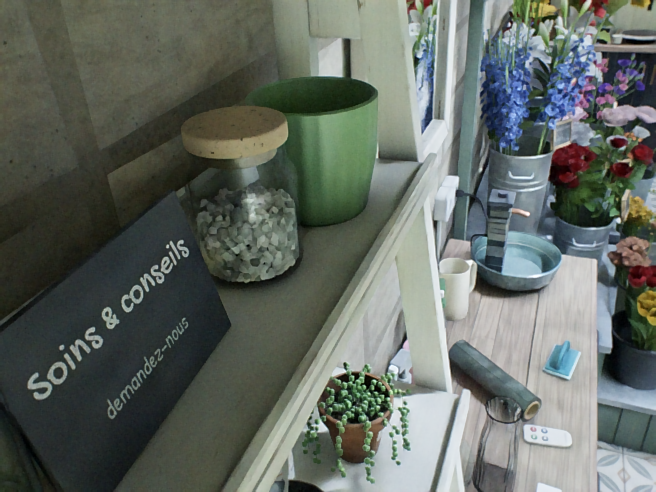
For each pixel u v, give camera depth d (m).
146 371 0.309
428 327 0.714
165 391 0.321
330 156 0.461
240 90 0.615
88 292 0.278
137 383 0.302
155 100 0.487
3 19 0.348
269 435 0.292
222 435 0.309
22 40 0.361
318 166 0.463
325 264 0.448
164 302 0.327
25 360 0.244
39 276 0.399
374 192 0.552
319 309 0.399
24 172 0.375
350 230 0.491
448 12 1.405
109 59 0.432
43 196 0.395
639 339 2.018
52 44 0.384
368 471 0.615
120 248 0.300
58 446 0.255
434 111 1.471
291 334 0.378
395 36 0.559
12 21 0.353
